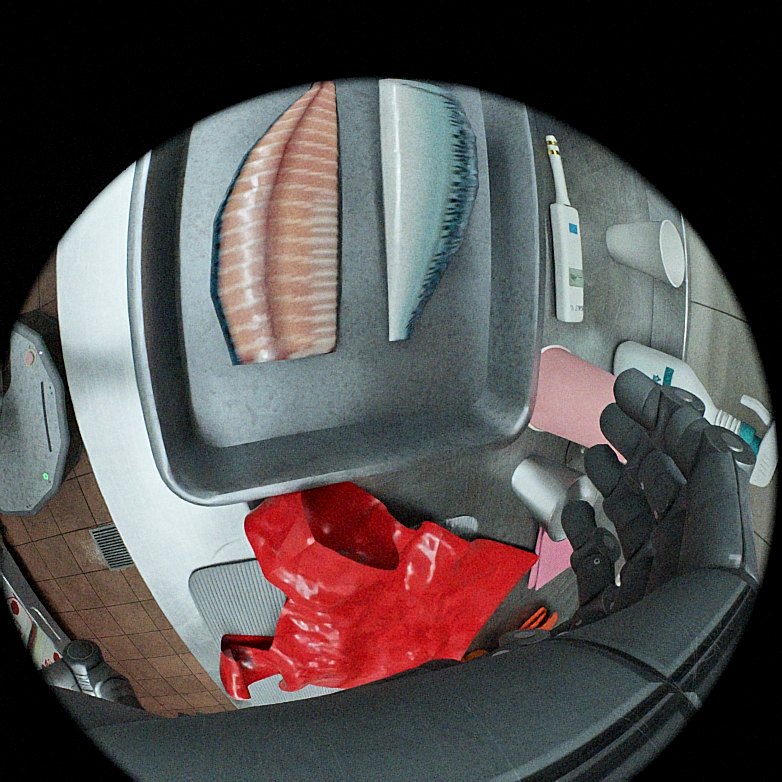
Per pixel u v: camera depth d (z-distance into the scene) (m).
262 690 0.372
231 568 0.277
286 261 0.172
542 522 0.313
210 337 0.197
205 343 0.197
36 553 0.876
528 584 0.471
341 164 0.168
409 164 0.164
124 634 1.209
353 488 0.290
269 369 0.223
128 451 0.205
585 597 0.112
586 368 0.263
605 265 0.282
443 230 0.199
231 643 0.315
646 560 0.086
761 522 0.239
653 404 0.072
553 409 0.284
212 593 0.281
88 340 0.159
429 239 0.199
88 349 0.162
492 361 0.278
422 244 0.200
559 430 0.293
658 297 0.323
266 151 0.134
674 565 0.055
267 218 0.155
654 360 0.290
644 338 0.357
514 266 0.226
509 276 0.234
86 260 0.132
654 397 0.072
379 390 0.260
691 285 0.274
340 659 0.335
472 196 0.191
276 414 0.239
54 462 0.620
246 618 0.308
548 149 0.191
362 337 0.236
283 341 0.195
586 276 0.280
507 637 0.121
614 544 0.124
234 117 0.119
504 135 0.166
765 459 0.177
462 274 0.238
